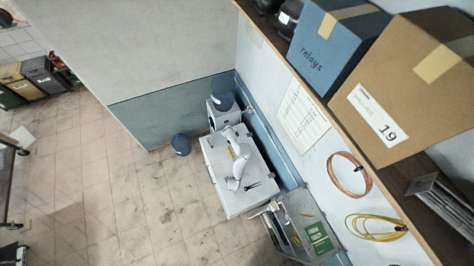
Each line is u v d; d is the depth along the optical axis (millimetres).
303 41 689
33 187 2513
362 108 561
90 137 2960
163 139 2781
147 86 1849
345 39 536
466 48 341
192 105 2412
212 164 1980
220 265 2229
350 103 599
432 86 378
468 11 427
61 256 2145
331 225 1374
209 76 2108
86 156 2798
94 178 2643
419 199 543
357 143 623
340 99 633
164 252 2258
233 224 2472
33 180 2561
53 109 3183
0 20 2409
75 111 3189
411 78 411
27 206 2386
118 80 1647
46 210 2382
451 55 333
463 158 534
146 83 1814
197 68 1937
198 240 2351
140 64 1615
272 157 2040
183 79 1981
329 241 1323
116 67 1537
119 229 2345
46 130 2971
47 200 2445
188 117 2592
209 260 2248
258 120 2057
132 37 1393
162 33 1471
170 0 1292
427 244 481
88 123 3086
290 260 2297
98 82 1574
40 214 2352
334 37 566
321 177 1299
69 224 2324
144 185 2647
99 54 1386
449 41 349
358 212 1056
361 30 518
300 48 718
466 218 454
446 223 511
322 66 656
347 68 601
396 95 455
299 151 1454
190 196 2616
